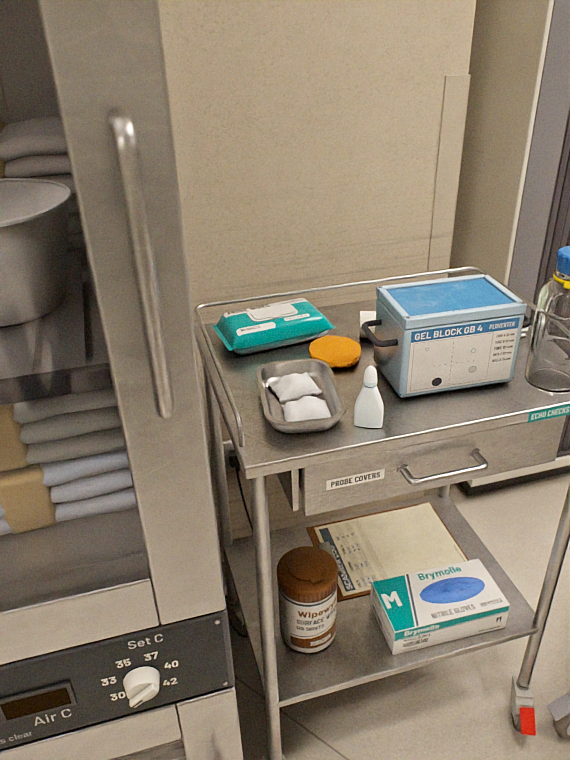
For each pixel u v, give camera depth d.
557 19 1.329
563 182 1.557
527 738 1.403
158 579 0.680
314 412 0.930
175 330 0.542
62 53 0.421
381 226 1.364
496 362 0.989
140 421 0.577
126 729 0.792
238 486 1.613
